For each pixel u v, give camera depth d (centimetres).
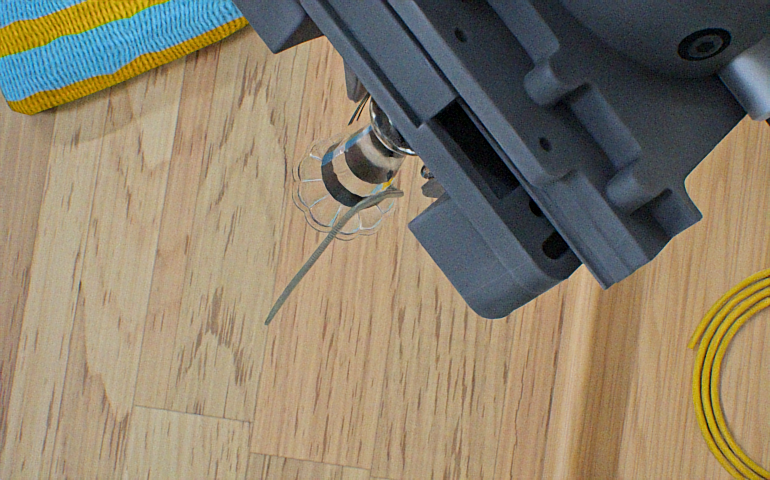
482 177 20.5
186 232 47.4
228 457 46.9
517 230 20.4
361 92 31.2
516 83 20.1
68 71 46.0
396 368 47.2
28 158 47.5
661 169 20.4
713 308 46.4
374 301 47.3
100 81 46.4
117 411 47.0
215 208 47.5
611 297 46.6
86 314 47.2
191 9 46.0
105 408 47.0
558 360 46.6
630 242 20.1
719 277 46.7
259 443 47.0
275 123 47.7
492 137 20.7
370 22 20.2
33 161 47.5
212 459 46.9
